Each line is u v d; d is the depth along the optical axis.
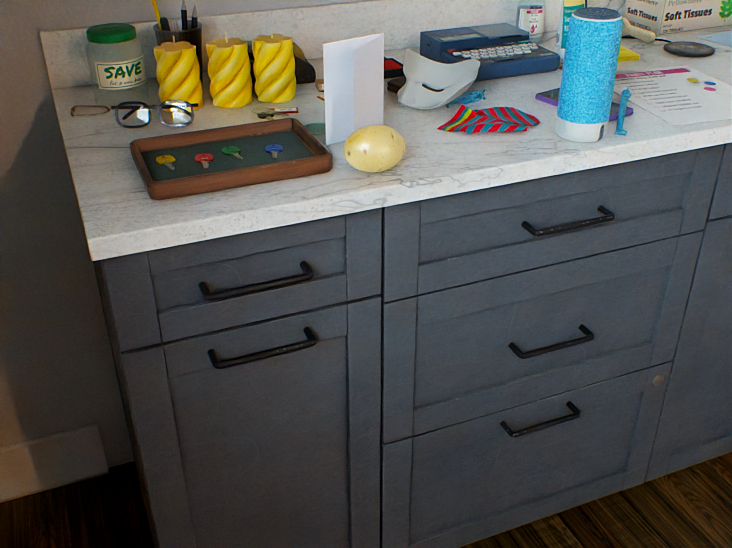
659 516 1.748
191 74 1.288
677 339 1.506
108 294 1.006
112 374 1.766
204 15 1.469
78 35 1.389
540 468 1.541
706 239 1.395
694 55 1.568
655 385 1.541
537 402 1.429
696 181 1.316
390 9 1.588
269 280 1.096
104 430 1.829
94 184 1.062
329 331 1.168
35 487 1.811
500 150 1.160
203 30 1.467
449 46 1.502
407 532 1.462
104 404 1.795
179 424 1.154
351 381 1.231
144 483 1.218
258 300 1.094
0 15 1.347
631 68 1.513
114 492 1.816
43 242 1.563
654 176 1.273
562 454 1.547
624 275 1.357
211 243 1.025
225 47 1.275
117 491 1.818
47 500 1.796
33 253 1.566
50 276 1.602
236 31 1.492
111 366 1.755
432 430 1.361
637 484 1.684
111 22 1.420
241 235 1.036
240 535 1.311
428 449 1.376
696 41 1.681
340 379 1.233
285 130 1.207
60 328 1.664
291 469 1.284
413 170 1.098
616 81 1.438
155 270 1.012
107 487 1.829
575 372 1.430
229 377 1.148
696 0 1.709
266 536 1.336
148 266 1.006
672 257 1.383
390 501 1.402
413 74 1.368
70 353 1.701
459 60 1.446
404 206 1.113
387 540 1.450
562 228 1.196
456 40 1.502
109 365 1.752
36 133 1.460
